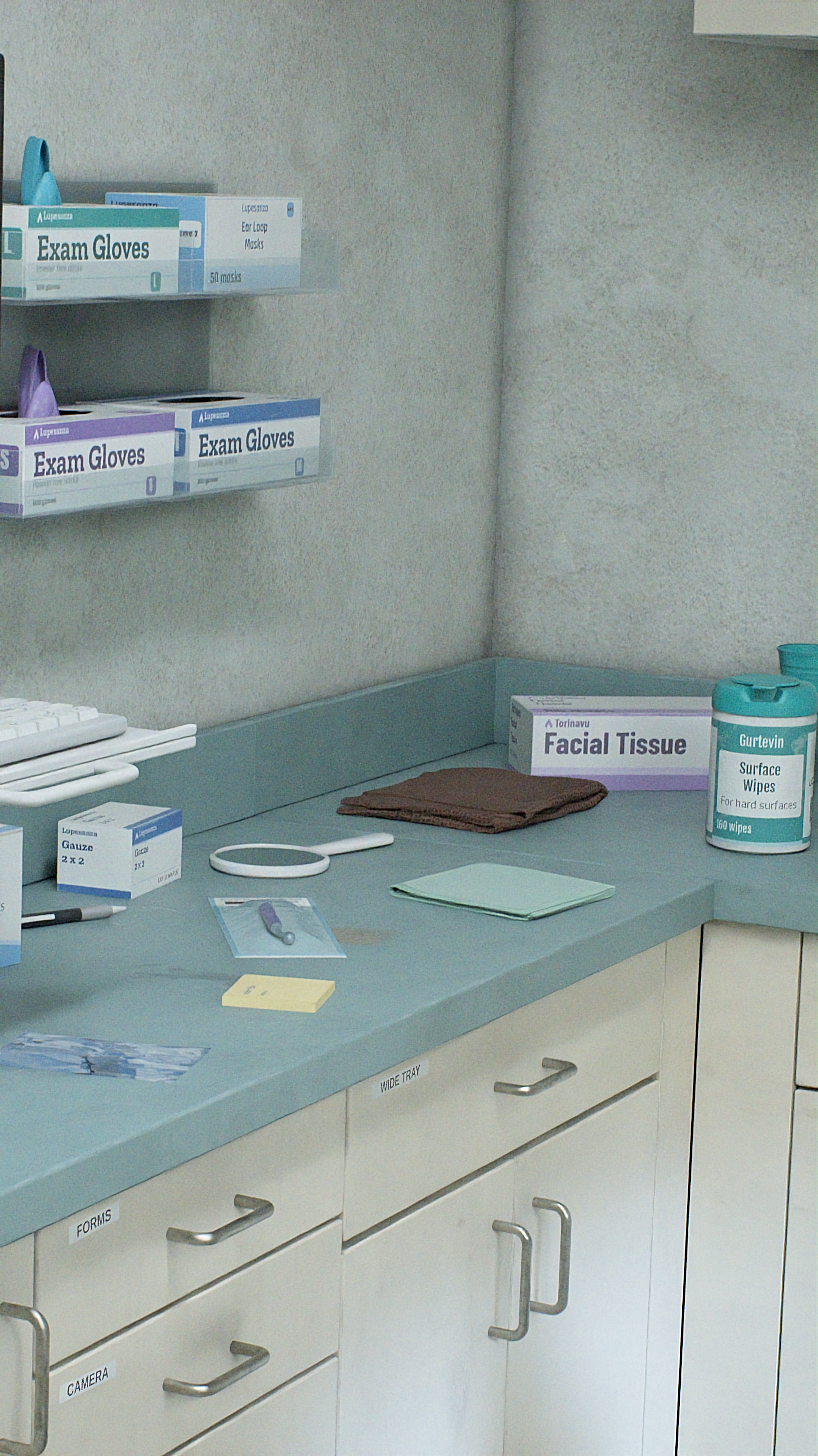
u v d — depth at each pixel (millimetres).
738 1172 3361
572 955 3025
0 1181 2271
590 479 3951
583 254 3918
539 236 3940
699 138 3835
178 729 2613
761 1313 3370
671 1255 3368
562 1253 3051
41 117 3097
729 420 3862
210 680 3469
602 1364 3242
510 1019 2977
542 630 4004
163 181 3290
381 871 3291
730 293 3842
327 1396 2745
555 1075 2991
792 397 3824
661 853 3423
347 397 3660
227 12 3361
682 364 3880
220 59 3359
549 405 3962
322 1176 2697
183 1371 2534
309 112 3524
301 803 3619
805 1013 3306
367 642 3760
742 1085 3347
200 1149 2476
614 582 3954
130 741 2554
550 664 3984
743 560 3876
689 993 3337
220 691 3489
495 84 3890
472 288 3894
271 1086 2561
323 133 3554
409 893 3171
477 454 3950
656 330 3889
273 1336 2653
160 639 3375
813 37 3445
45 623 3191
